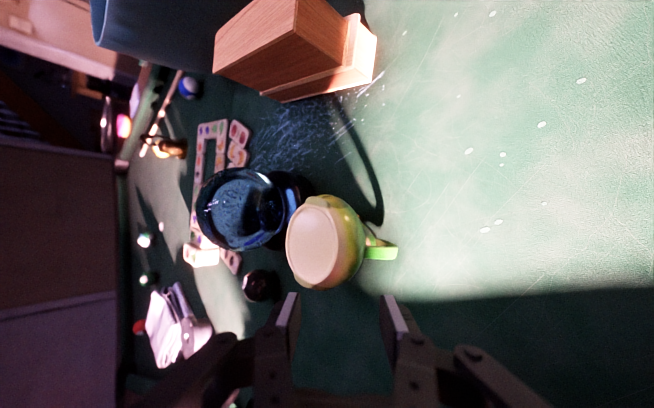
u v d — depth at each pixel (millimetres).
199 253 578
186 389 84
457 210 254
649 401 177
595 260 192
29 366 1767
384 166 312
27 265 1906
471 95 248
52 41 2552
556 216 205
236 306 548
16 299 1823
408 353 97
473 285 242
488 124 238
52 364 1828
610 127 189
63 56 2569
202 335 602
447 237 259
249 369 106
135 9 345
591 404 193
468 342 244
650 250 177
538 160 213
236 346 107
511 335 223
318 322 380
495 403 81
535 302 212
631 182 182
